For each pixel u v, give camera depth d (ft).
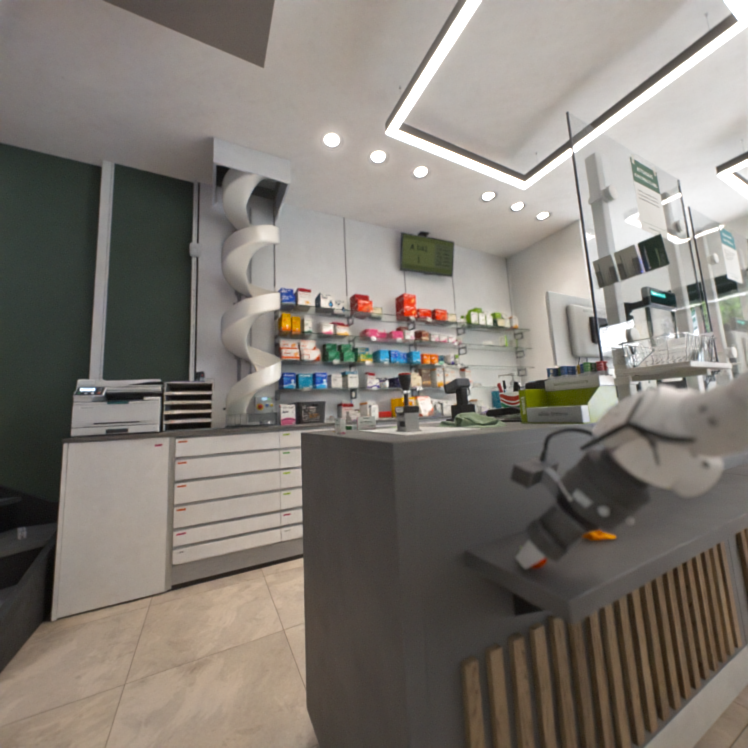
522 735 1.964
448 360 11.468
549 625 2.233
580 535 1.475
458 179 9.449
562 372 3.195
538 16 5.587
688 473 1.286
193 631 5.064
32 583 5.150
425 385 10.903
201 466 6.785
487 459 2.190
